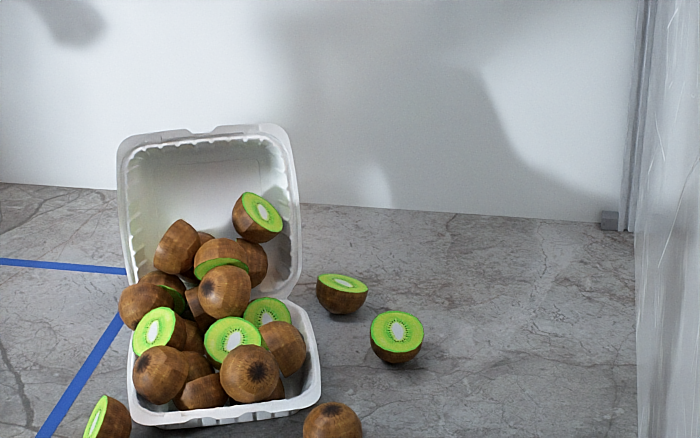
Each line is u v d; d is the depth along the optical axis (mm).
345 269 1355
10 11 1454
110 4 1422
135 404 1093
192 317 1229
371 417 1115
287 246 1245
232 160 1239
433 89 1391
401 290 1311
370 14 1361
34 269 1378
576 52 1334
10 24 1463
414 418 1112
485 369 1176
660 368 881
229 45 1417
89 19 1438
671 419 765
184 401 1092
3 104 1522
